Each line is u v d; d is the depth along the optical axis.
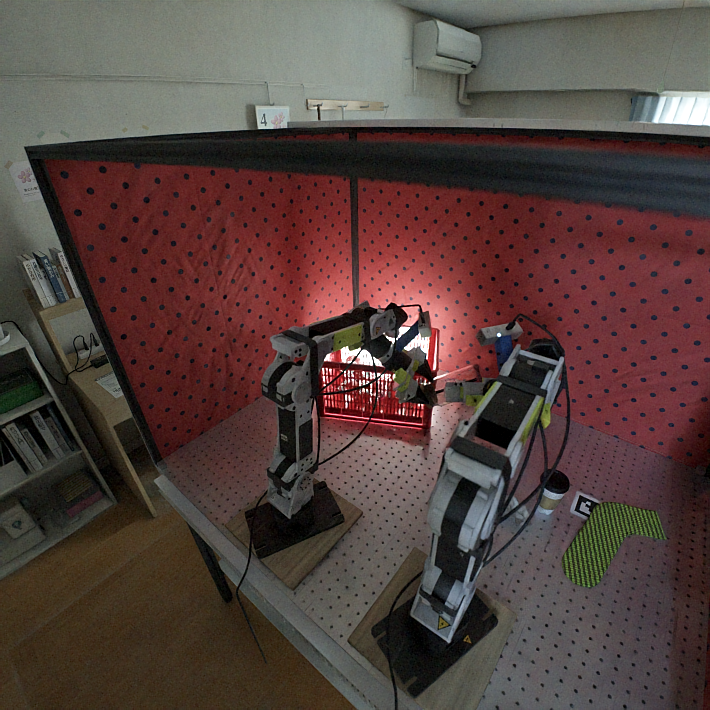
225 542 0.847
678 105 2.669
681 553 0.789
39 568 1.563
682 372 0.915
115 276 0.808
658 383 0.962
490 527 0.442
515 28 3.105
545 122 0.649
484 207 1.060
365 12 2.418
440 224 1.167
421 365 0.970
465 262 1.170
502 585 0.753
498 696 0.596
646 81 2.728
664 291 0.870
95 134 1.543
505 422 0.486
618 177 0.147
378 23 2.537
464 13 2.851
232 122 1.996
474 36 3.141
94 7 1.381
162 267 0.884
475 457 0.429
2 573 1.522
